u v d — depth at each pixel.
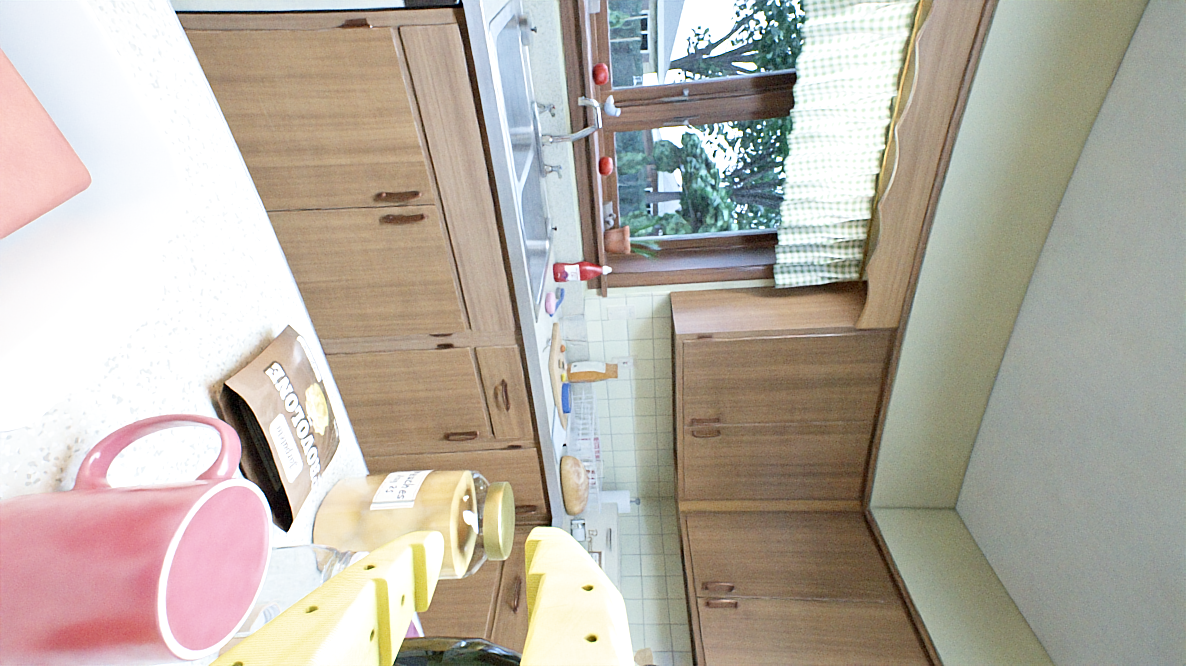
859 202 2.277
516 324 1.976
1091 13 1.713
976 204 1.973
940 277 2.107
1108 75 1.787
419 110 1.632
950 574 2.437
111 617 0.303
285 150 1.695
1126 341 1.767
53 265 0.333
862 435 2.541
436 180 1.729
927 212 2.006
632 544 3.036
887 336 2.286
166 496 0.329
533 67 2.119
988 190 1.950
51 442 0.370
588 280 2.554
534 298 1.952
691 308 2.460
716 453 2.629
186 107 0.483
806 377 2.398
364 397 2.145
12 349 0.287
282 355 0.527
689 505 2.789
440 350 2.028
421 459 2.296
